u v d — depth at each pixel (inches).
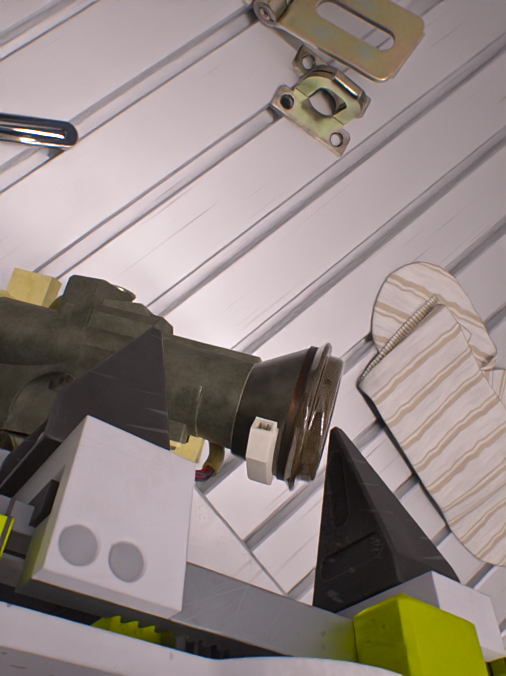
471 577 15.90
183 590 3.63
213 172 12.35
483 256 14.95
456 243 14.63
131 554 3.39
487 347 15.12
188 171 12.64
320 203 13.26
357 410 14.14
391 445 14.58
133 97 12.09
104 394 4.64
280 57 12.59
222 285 12.67
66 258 11.97
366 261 13.81
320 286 13.99
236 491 13.27
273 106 12.53
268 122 13.13
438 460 14.57
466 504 15.01
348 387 13.99
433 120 14.04
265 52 12.47
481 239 15.45
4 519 3.46
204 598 3.69
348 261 14.17
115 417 4.48
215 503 13.13
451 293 14.62
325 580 6.29
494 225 15.02
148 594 3.29
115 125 11.58
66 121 11.03
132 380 5.11
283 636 3.91
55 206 11.36
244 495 13.35
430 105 14.32
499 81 14.57
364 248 14.29
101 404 4.50
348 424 14.10
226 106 12.30
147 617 3.43
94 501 3.43
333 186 13.32
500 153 14.80
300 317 13.38
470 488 14.71
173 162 12.04
